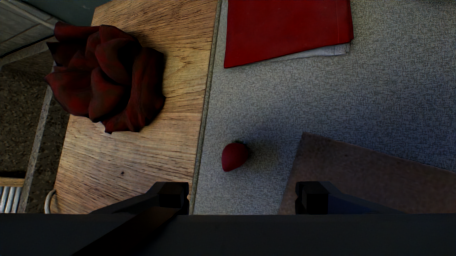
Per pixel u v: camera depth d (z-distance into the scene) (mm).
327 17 194
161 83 297
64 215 58
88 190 332
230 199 216
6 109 767
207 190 230
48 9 476
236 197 213
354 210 80
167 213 57
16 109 789
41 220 54
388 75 170
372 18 183
